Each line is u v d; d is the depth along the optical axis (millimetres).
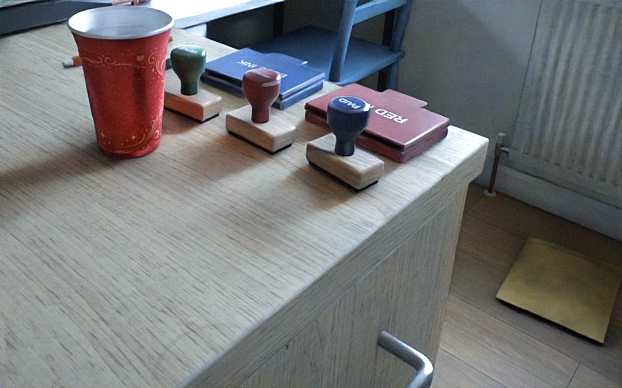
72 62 676
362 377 497
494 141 2142
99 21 513
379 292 473
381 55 2064
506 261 1822
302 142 545
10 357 321
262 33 2522
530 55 1908
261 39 2528
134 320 348
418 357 479
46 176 478
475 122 2169
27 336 334
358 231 431
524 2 1946
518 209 2072
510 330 1574
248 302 364
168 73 675
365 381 505
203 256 400
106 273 382
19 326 340
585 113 1846
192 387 318
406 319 537
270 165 507
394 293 497
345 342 451
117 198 455
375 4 1845
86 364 319
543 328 1586
